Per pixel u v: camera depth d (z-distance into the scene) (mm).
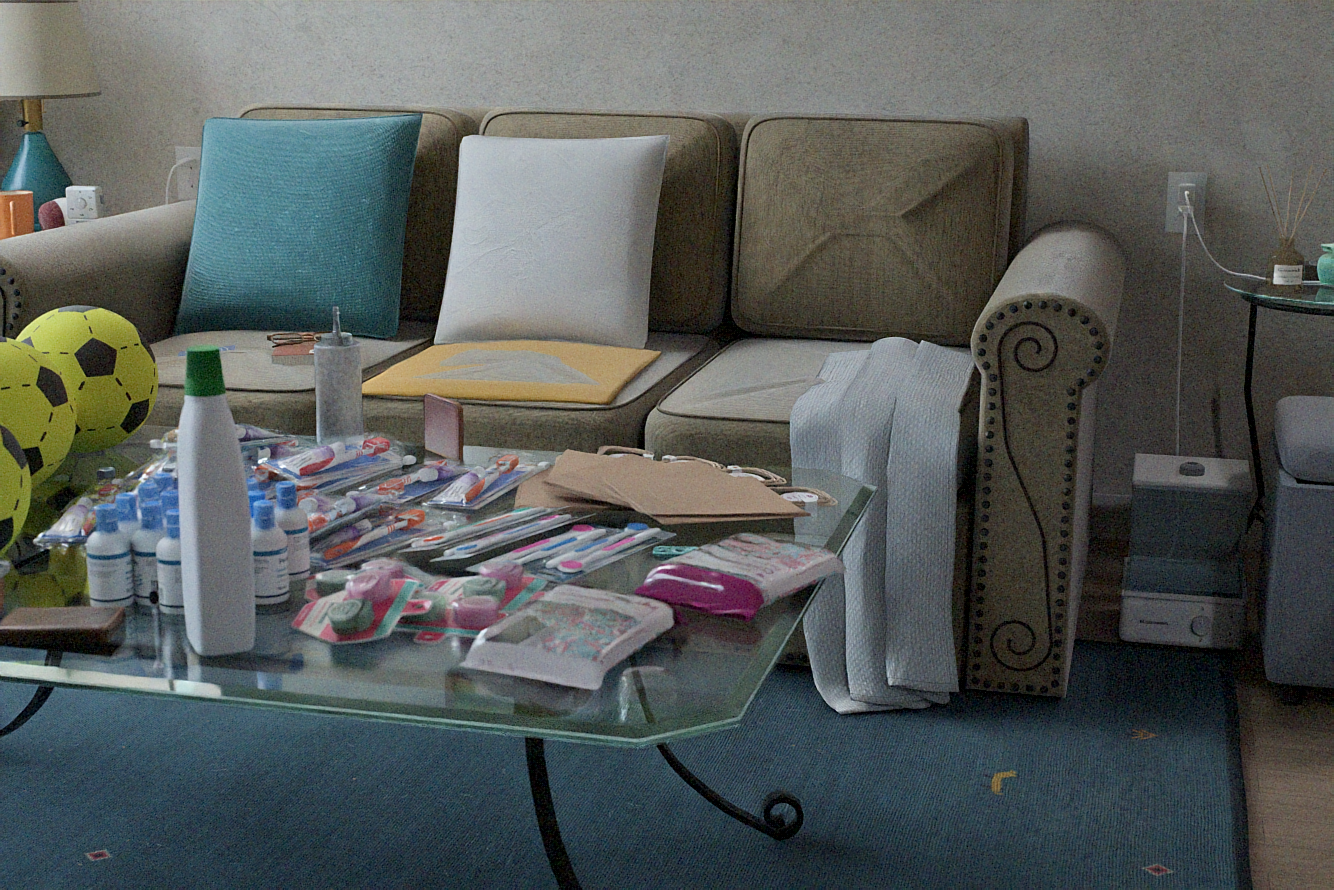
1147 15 3506
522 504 2312
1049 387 2724
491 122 3587
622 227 3368
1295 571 2792
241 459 1780
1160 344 3632
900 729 2749
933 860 2335
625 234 3367
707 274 3481
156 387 2583
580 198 3384
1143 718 2783
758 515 2251
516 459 2466
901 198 3356
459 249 3451
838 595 2841
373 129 3531
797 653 2950
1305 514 2770
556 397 2976
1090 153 3586
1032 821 2445
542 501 2325
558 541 2163
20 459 2008
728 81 3730
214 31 3982
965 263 3351
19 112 3933
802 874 2297
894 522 2787
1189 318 3608
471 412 2977
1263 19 3457
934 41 3613
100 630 1828
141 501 2008
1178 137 3540
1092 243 3282
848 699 2833
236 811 2468
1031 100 3592
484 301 3406
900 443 2782
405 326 3597
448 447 2552
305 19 3925
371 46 3902
